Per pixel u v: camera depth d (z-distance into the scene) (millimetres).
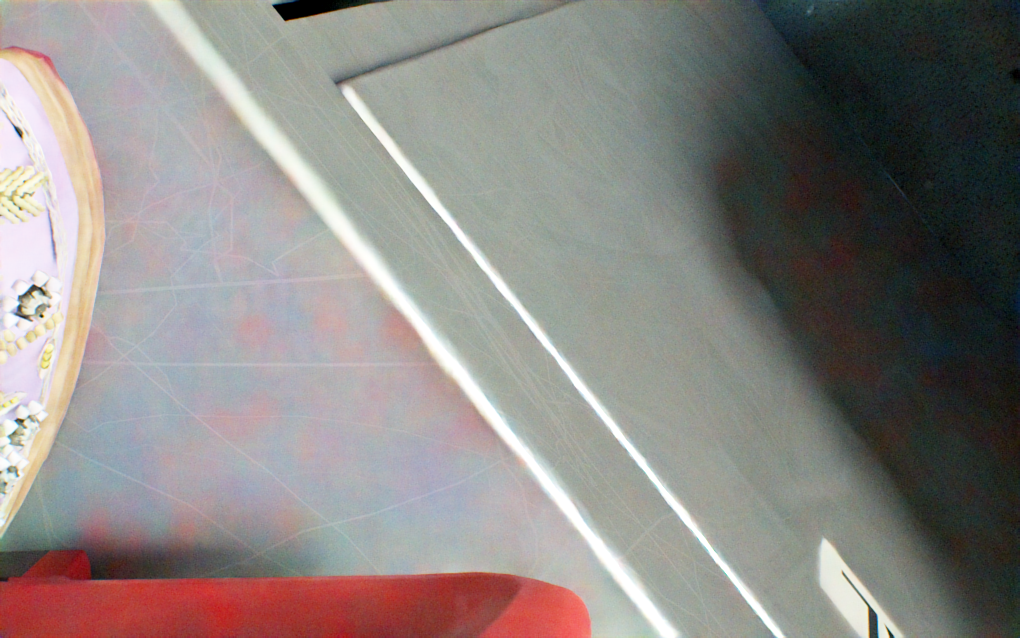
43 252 192
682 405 287
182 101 211
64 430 227
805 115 770
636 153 392
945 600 363
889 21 1051
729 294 378
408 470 217
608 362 267
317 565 224
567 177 322
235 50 215
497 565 218
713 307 356
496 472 214
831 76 1068
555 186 310
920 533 386
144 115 212
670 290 333
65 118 191
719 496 271
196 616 161
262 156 210
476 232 253
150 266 218
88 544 231
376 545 221
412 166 249
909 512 391
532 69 357
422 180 249
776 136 632
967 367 671
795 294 449
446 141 271
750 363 351
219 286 216
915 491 413
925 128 1063
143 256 218
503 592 163
